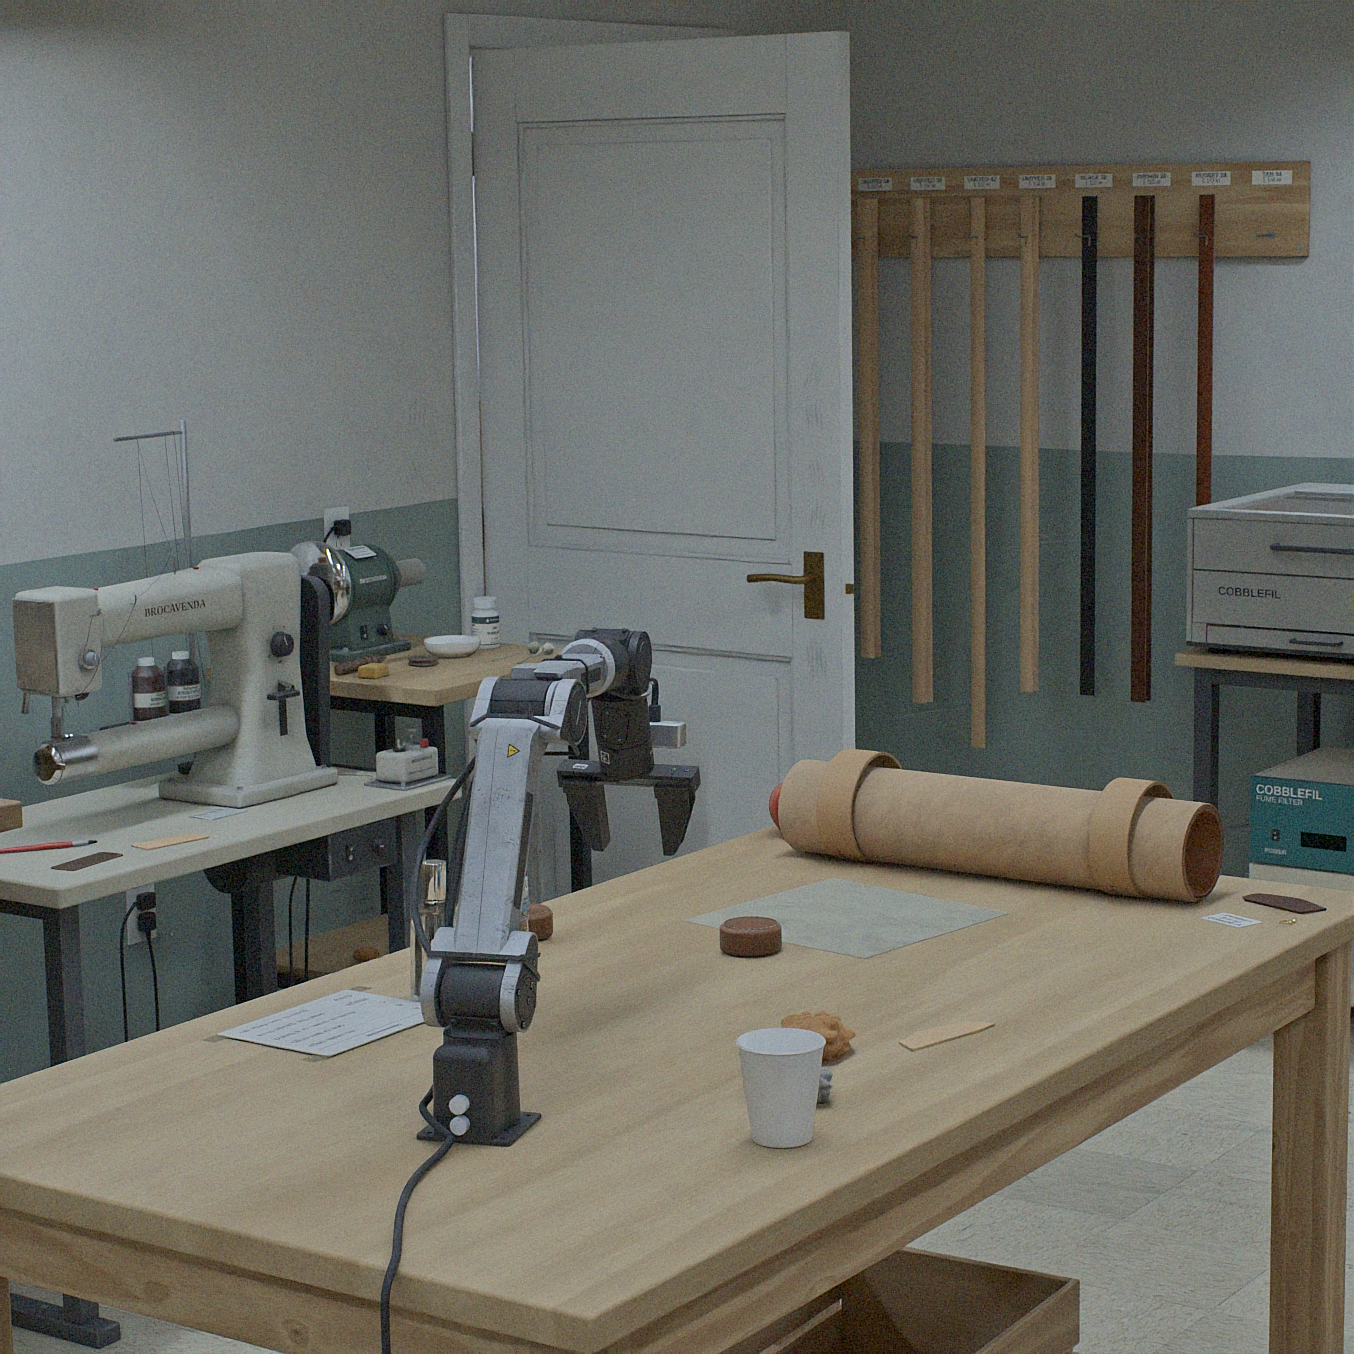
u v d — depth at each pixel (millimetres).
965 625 7338
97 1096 2864
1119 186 6918
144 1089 2884
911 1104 2795
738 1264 2449
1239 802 6989
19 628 4715
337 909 5994
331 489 5881
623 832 6174
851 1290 3894
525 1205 2536
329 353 5845
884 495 7416
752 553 5888
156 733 4897
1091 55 6932
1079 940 3389
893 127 7254
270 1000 3195
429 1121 2702
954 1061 2930
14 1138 2740
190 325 5524
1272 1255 3622
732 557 5908
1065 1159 5436
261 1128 2757
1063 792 3625
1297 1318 3615
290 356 5754
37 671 4705
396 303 5998
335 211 5827
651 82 5857
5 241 5140
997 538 7253
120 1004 5512
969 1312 3806
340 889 5996
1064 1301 3694
